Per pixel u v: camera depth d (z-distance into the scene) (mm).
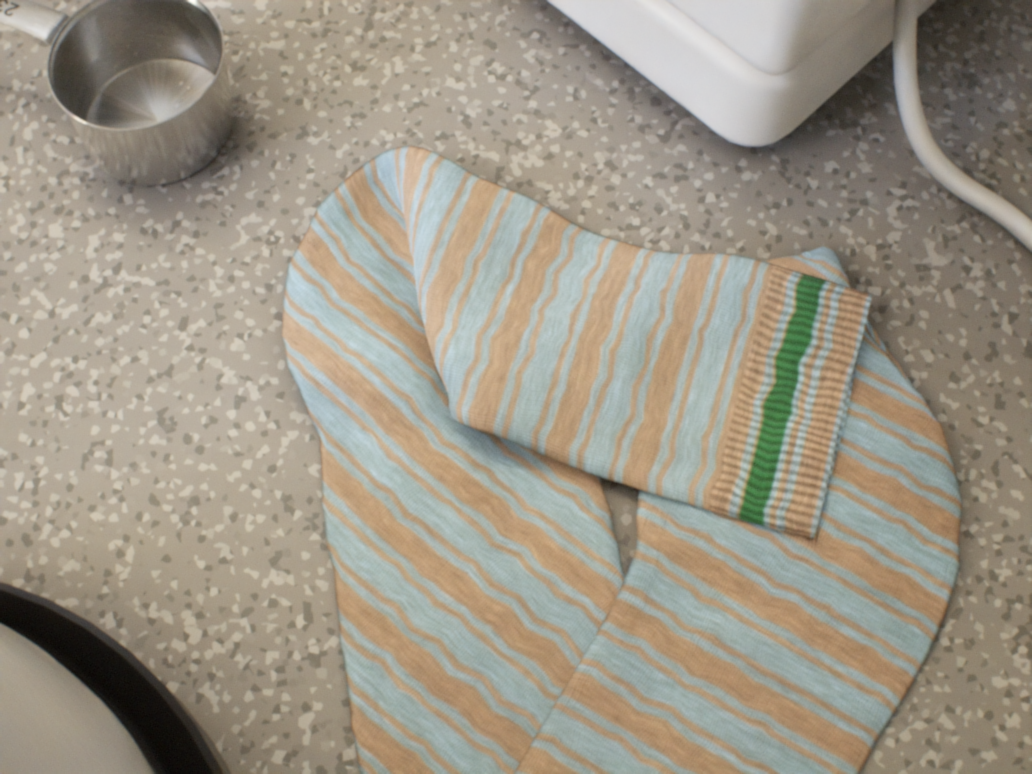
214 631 352
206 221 401
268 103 417
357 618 352
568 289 383
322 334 377
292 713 344
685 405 370
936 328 388
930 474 364
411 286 389
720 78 382
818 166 409
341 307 383
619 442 366
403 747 339
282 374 381
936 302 391
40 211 402
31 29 390
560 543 360
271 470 370
